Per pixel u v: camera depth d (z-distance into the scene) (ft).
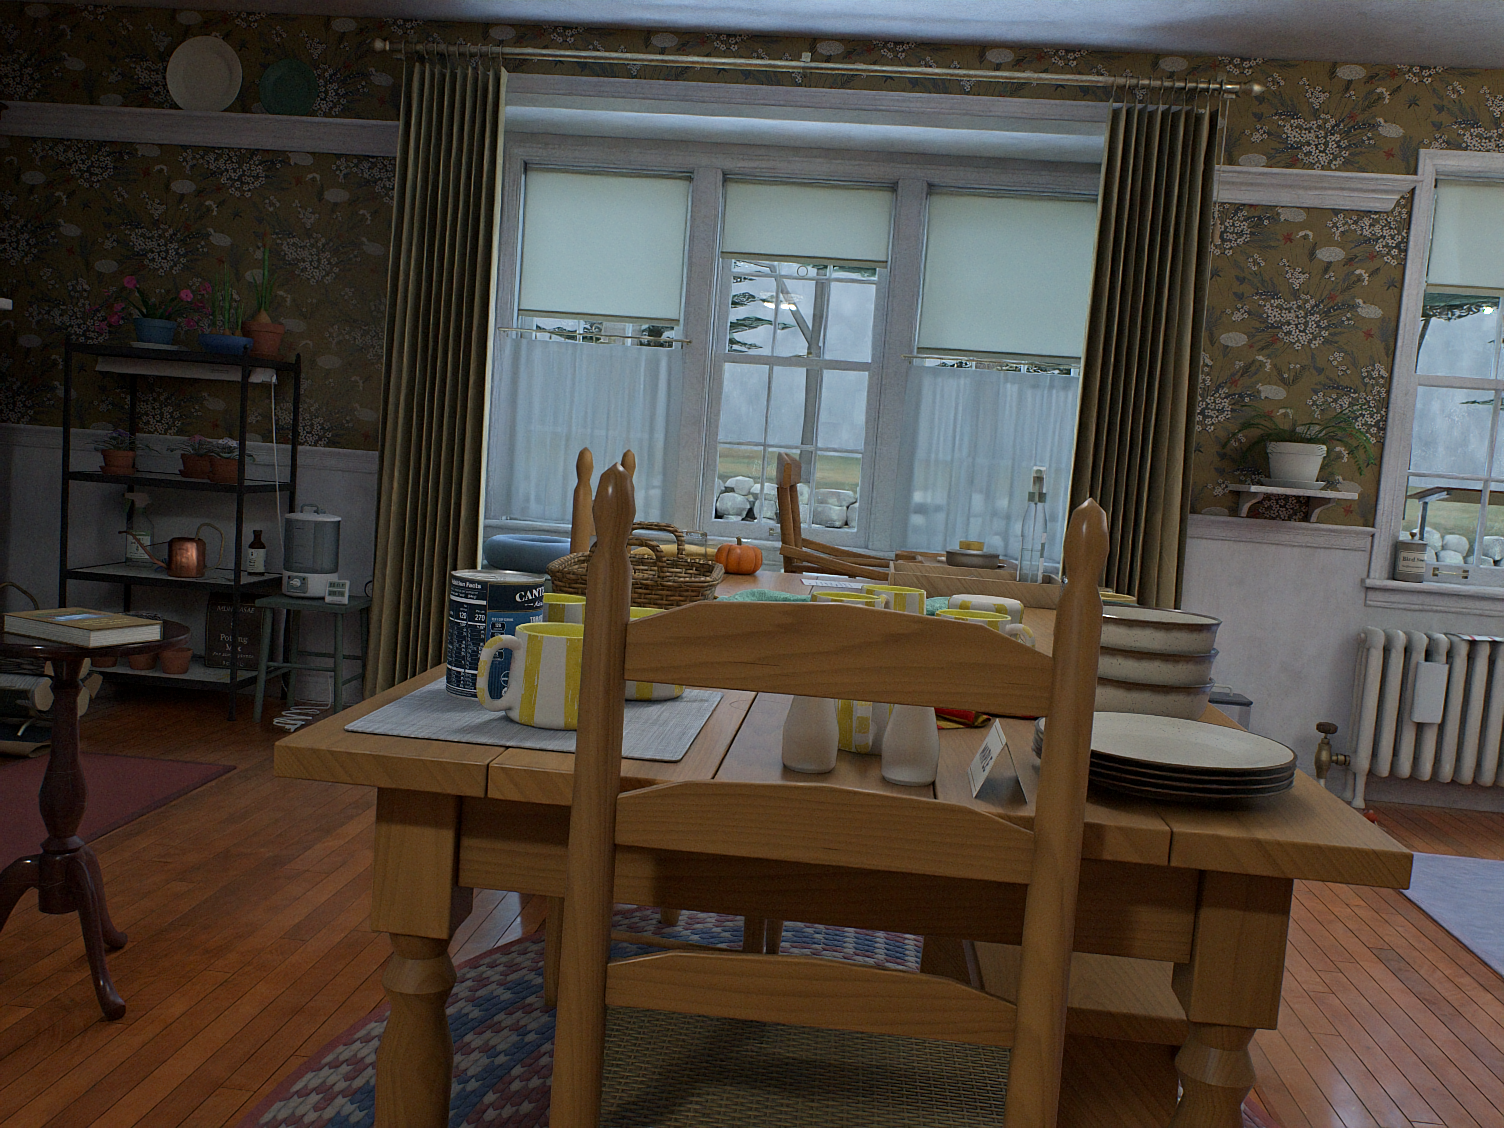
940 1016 3.115
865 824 3.089
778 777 3.386
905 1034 3.126
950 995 3.109
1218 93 13.522
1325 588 14.261
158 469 15.423
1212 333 14.148
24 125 15.127
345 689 15.387
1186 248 13.663
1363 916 10.382
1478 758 13.954
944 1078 3.861
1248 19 12.736
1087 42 13.768
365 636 14.821
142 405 15.375
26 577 15.698
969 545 10.662
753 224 16.502
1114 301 13.804
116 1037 6.889
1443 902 10.810
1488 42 12.878
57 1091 6.309
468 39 14.646
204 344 13.889
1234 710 14.466
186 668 14.448
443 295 14.320
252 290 15.130
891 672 3.053
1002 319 16.304
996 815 3.203
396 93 14.775
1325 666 14.332
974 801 3.291
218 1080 6.525
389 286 14.424
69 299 15.350
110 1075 6.496
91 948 7.169
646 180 16.594
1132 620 4.126
